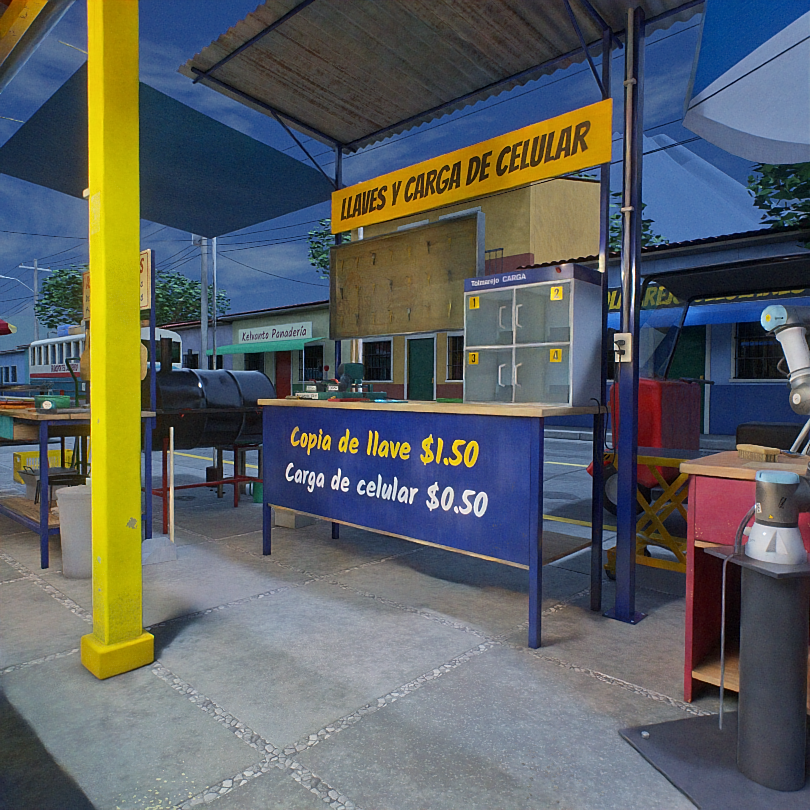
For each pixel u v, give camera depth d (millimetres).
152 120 3411
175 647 2157
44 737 1600
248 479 4489
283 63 2903
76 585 2817
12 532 3819
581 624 2393
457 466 2392
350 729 1648
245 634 2274
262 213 4694
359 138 3615
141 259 3488
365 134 3596
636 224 2406
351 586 2832
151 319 3442
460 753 1543
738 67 2207
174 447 3936
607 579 2968
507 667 2020
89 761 1500
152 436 3845
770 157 2551
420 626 2362
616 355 2421
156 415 3800
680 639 2256
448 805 1351
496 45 2657
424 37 2634
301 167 3880
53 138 3750
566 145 2600
